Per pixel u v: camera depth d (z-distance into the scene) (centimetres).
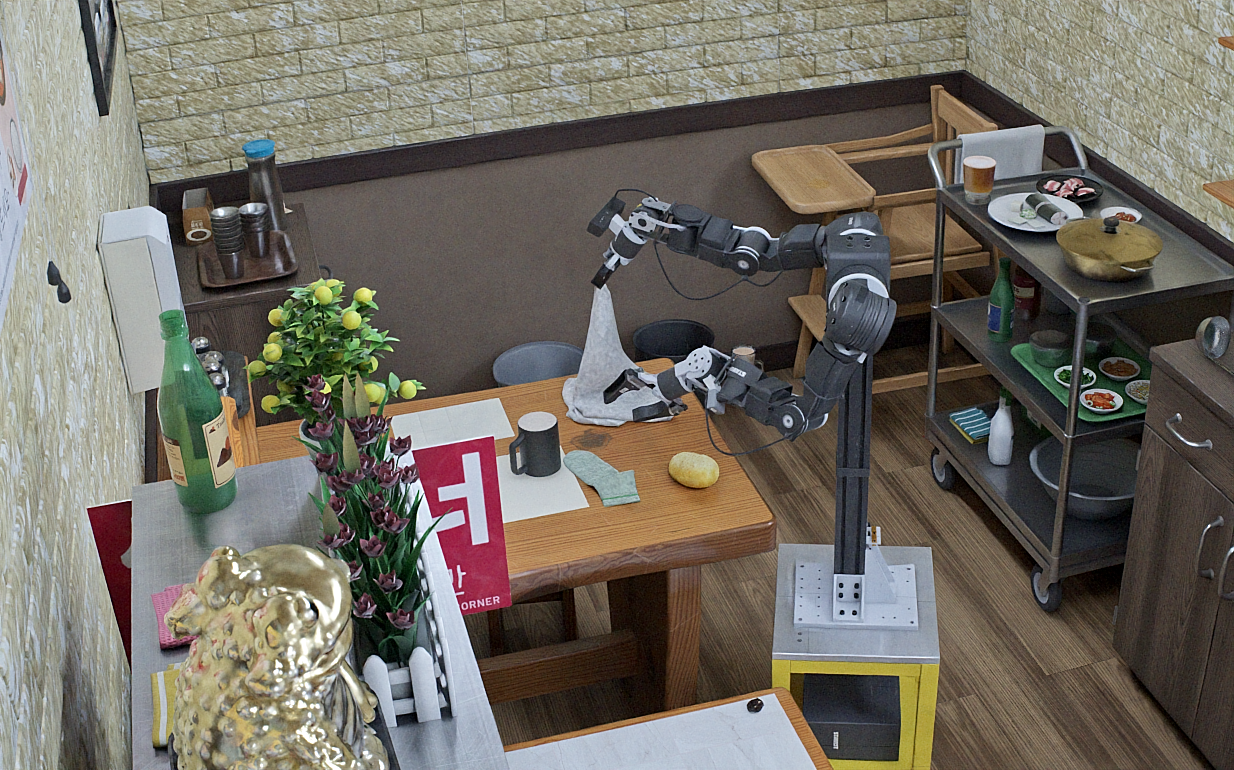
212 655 96.4
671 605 294.1
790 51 437.4
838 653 288.7
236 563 98.3
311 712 94.4
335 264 432.0
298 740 93.5
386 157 419.3
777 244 288.7
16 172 174.8
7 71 178.4
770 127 446.9
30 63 204.1
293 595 95.0
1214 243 341.6
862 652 288.4
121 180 325.3
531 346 453.8
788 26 433.6
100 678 178.0
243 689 94.2
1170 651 318.2
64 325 201.3
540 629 376.6
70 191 229.6
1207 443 291.5
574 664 328.8
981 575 384.8
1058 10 394.3
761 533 283.8
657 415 291.1
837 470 286.0
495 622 358.7
